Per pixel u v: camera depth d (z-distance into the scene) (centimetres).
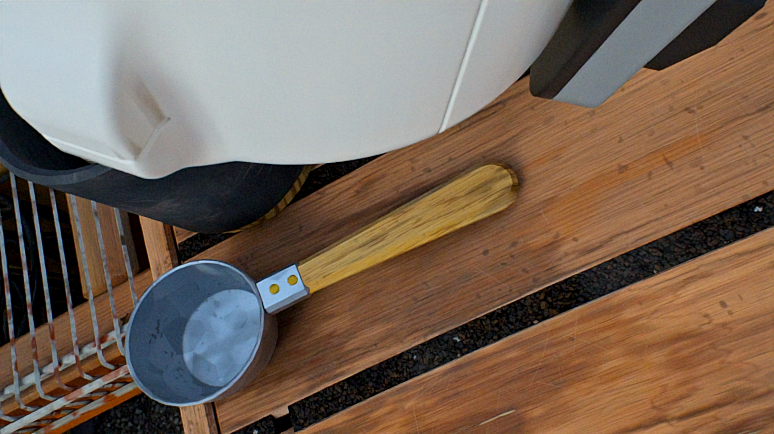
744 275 17.4
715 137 18.7
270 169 21.0
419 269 21.0
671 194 18.7
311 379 21.4
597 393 17.9
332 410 20.8
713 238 18.0
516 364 18.9
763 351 16.7
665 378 17.4
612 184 19.4
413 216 20.0
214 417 22.6
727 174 18.3
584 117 20.4
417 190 21.9
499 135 21.4
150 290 20.6
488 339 19.5
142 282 27.4
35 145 19.5
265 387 21.9
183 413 22.9
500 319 19.5
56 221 29.2
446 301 20.3
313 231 23.1
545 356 18.7
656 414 17.2
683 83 19.5
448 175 21.6
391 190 22.3
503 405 18.7
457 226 19.8
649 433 17.1
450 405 19.3
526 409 18.4
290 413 21.3
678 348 17.4
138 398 118.8
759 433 16.3
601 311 18.4
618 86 5.2
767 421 16.3
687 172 18.7
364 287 21.6
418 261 21.1
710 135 18.8
